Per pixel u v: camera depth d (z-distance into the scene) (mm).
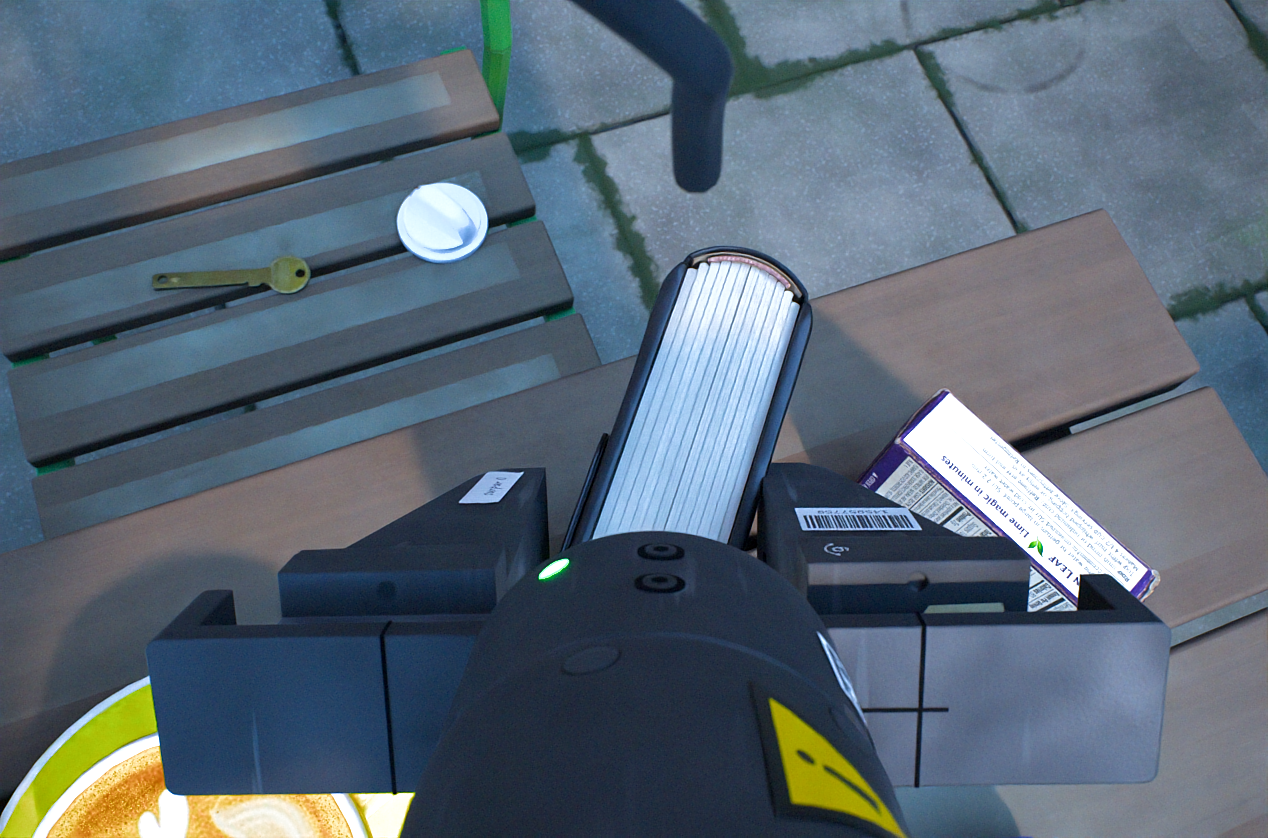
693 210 1316
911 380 439
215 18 1354
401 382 712
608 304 1262
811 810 96
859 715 140
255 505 399
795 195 1335
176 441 686
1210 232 1368
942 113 1396
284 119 774
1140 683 165
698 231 1306
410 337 724
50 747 346
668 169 1333
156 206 742
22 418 683
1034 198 1363
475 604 176
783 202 1330
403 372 715
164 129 763
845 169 1354
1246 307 1334
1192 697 404
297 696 169
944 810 382
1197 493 433
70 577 385
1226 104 1441
